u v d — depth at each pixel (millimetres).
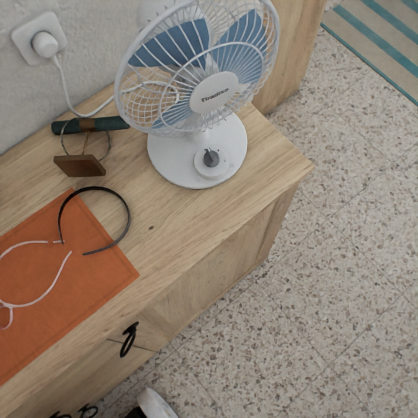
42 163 852
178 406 1454
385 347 1515
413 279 1604
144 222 802
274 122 1871
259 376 1486
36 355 715
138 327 918
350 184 1754
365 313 1561
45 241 784
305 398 1458
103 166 848
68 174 827
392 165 1784
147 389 1347
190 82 592
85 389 1057
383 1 2123
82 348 720
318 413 1439
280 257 1643
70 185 833
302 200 1731
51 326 733
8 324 727
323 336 1533
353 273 1616
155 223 801
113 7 775
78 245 786
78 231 796
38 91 806
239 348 1522
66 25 736
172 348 1525
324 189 1748
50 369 708
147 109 896
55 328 732
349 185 1753
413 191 1739
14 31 668
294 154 852
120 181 835
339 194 1738
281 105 1903
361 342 1523
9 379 703
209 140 824
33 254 781
